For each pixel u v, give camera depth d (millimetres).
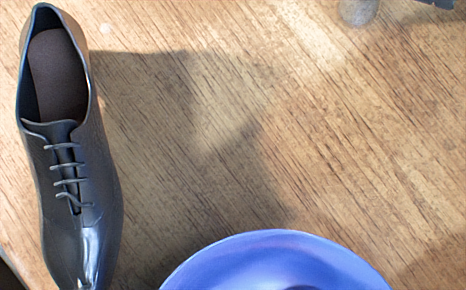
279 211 928
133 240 920
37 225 924
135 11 982
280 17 980
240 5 983
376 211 928
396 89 960
